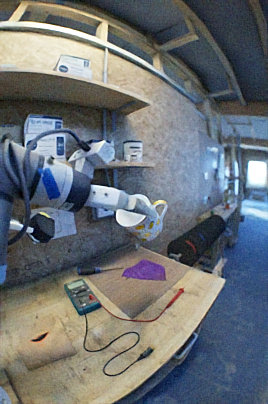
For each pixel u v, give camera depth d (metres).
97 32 0.558
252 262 1.775
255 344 0.611
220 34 0.667
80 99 0.535
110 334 0.331
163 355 0.256
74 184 0.183
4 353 0.178
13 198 0.136
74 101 0.544
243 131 3.944
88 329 0.343
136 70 0.766
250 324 0.834
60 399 0.110
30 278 0.544
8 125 0.380
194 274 0.591
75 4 0.374
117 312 0.418
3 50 0.249
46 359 0.202
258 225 3.190
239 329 0.831
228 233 2.133
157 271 0.630
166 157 1.088
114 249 0.866
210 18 0.490
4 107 0.372
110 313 0.396
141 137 0.888
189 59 1.287
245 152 6.449
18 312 0.348
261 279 1.371
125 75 0.720
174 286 0.531
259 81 1.205
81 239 0.712
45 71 0.301
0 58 0.262
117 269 0.661
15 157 0.118
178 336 0.310
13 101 0.390
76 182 0.186
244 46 0.687
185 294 0.480
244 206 5.383
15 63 0.323
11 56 0.293
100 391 0.154
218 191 2.152
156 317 0.391
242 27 0.432
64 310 0.406
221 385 0.388
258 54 0.701
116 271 0.646
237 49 0.789
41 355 0.203
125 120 0.785
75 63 0.393
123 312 0.418
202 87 1.707
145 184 0.969
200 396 0.355
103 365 0.229
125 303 0.455
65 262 0.663
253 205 5.502
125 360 0.247
